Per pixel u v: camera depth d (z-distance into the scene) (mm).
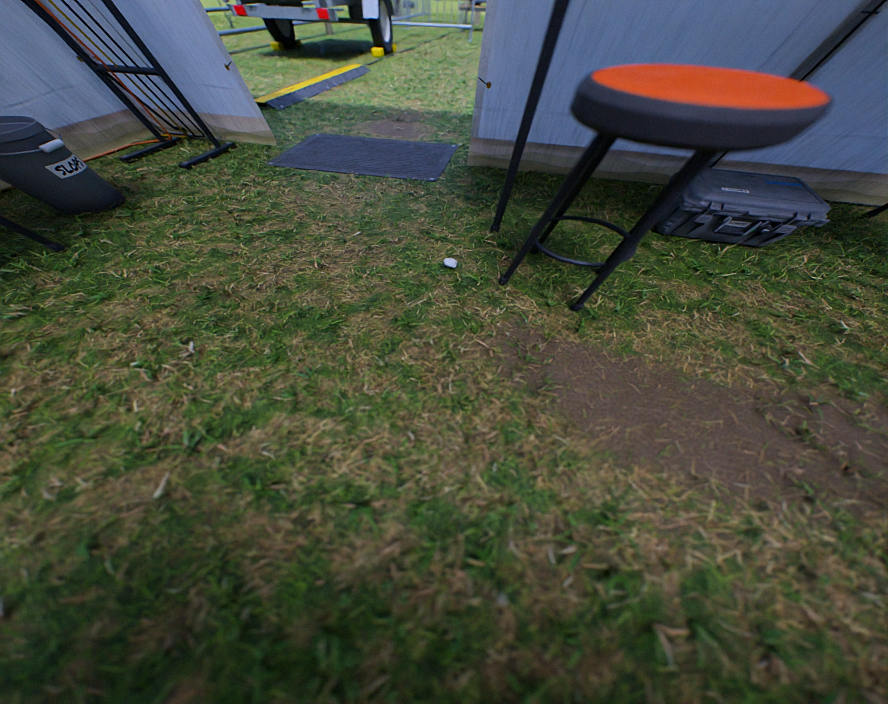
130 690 299
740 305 683
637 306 675
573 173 414
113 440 459
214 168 1088
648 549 383
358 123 1497
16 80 946
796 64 739
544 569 368
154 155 1183
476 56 2945
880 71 723
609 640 329
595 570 368
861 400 521
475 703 298
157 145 1194
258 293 678
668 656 322
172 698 296
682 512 410
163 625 330
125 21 823
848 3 636
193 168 1088
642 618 341
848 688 309
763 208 712
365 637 327
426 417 493
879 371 571
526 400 517
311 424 481
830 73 743
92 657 313
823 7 647
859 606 348
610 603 348
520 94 921
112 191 897
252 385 525
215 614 336
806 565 373
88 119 1125
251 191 1000
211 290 666
